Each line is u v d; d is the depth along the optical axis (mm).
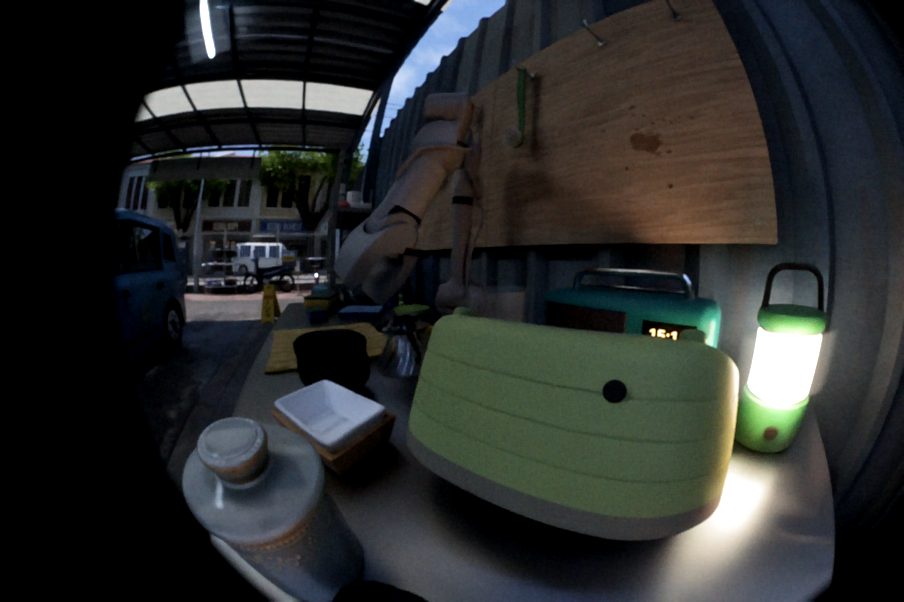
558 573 88
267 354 320
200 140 1266
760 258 315
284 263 5133
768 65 243
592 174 478
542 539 120
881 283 157
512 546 112
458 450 129
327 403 216
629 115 417
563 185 526
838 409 187
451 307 594
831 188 219
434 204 949
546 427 120
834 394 200
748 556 59
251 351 1590
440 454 131
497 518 139
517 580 81
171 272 799
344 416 208
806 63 194
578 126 496
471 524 129
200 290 3081
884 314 149
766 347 195
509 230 641
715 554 75
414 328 424
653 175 397
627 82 412
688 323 260
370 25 1319
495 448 123
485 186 713
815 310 170
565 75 512
